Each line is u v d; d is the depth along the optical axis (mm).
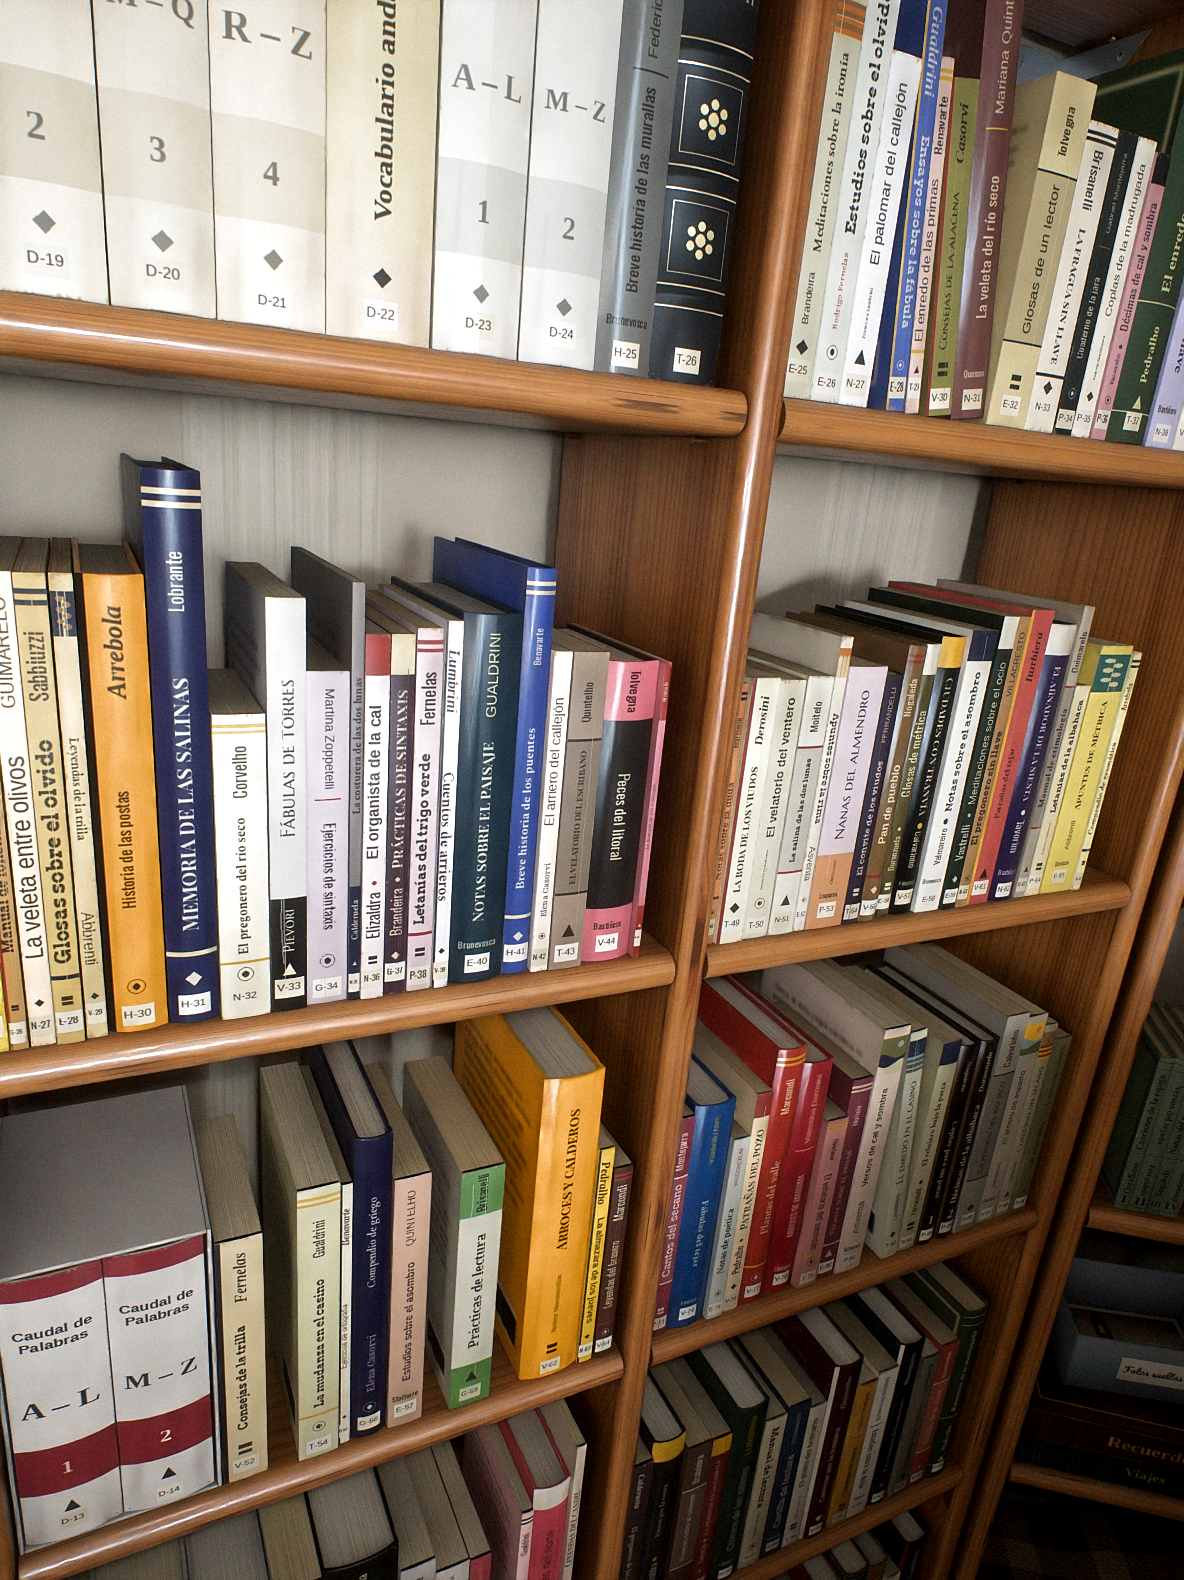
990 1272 1007
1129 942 859
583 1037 780
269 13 397
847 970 921
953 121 546
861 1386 926
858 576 931
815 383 559
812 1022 854
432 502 737
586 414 502
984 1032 856
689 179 495
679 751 624
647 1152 698
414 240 450
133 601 448
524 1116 681
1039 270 600
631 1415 773
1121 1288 1172
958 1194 892
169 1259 564
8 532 628
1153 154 612
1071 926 896
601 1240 712
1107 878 849
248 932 519
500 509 761
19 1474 571
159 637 458
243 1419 625
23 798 454
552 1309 712
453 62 433
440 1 430
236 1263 585
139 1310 566
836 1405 919
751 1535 932
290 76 408
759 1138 751
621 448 663
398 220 443
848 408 569
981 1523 1091
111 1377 590
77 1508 591
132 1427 592
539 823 580
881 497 913
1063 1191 967
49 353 398
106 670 451
